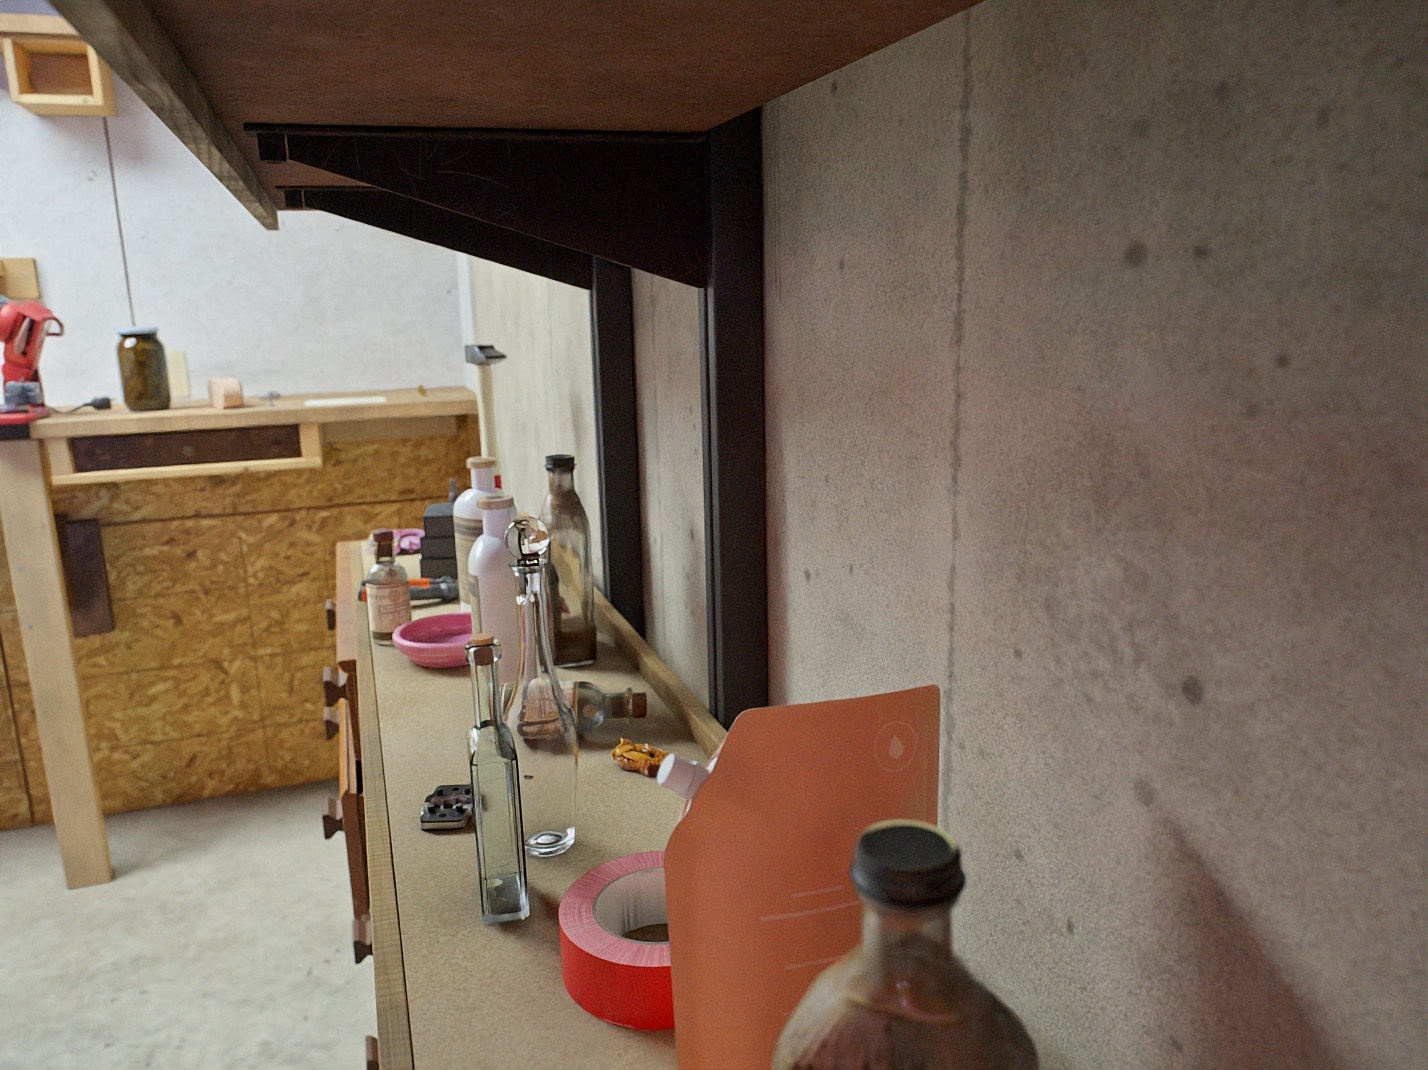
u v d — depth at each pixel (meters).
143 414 2.319
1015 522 0.551
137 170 2.527
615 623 1.189
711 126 0.776
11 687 2.661
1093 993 0.526
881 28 0.497
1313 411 0.375
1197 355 0.423
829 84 0.703
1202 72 0.407
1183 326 0.429
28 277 2.481
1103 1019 0.521
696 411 1.036
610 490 1.253
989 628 0.583
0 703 2.660
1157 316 0.442
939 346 0.605
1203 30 0.405
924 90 0.594
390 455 2.849
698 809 0.474
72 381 2.571
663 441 1.155
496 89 0.615
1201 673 0.437
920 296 0.619
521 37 0.494
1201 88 0.408
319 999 2.037
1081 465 0.497
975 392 0.574
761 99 0.673
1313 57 0.361
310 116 0.686
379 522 2.875
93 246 2.529
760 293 0.839
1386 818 0.363
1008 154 0.527
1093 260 0.475
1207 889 0.446
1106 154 0.461
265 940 2.231
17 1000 2.056
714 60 0.555
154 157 2.533
